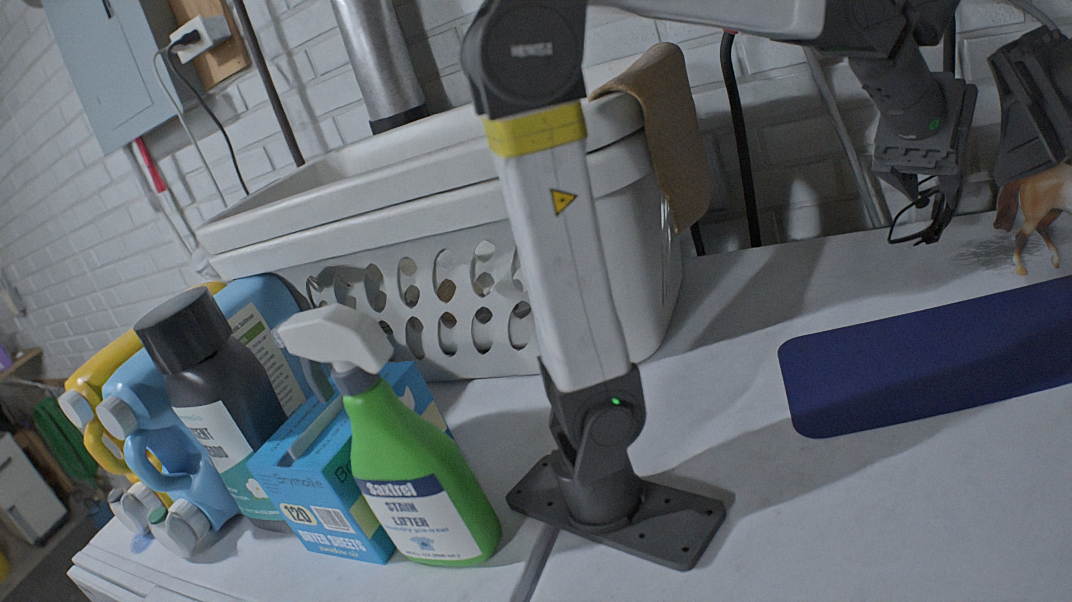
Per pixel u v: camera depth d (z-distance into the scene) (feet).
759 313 2.377
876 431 1.613
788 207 3.365
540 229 1.319
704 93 3.210
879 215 3.188
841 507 1.433
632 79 1.792
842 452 1.595
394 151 3.271
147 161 4.519
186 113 4.469
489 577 1.618
